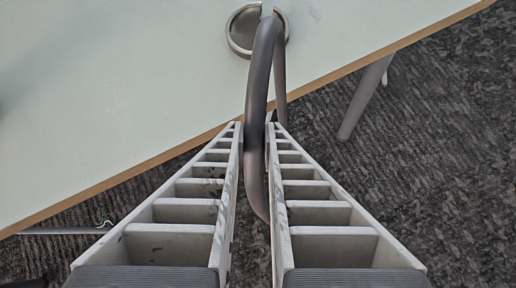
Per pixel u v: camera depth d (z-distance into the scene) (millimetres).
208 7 373
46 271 946
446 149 971
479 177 935
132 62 356
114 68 355
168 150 319
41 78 359
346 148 998
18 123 342
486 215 898
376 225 61
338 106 1048
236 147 96
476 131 982
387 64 579
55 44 374
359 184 958
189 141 323
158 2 382
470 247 874
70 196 311
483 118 994
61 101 347
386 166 969
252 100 108
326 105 1053
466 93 1026
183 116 328
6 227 306
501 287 836
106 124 333
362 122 1023
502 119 988
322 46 343
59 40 375
